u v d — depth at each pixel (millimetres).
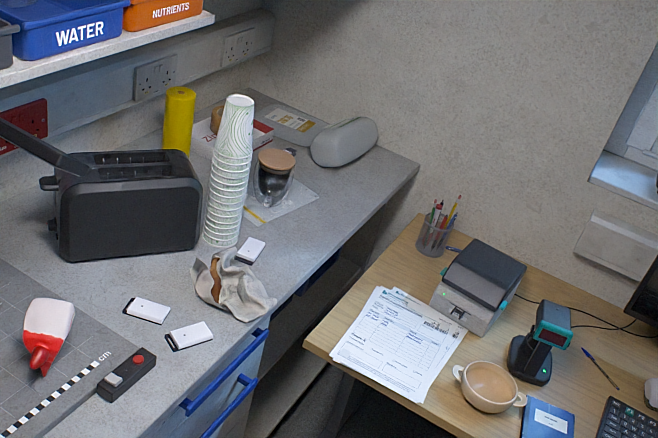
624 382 1556
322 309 1957
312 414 2227
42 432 967
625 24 1523
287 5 1939
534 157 1756
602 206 1719
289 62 2015
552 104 1677
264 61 2059
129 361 1090
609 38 1551
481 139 1809
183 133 1575
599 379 1547
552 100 1673
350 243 2144
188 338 1175
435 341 1531
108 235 1276
